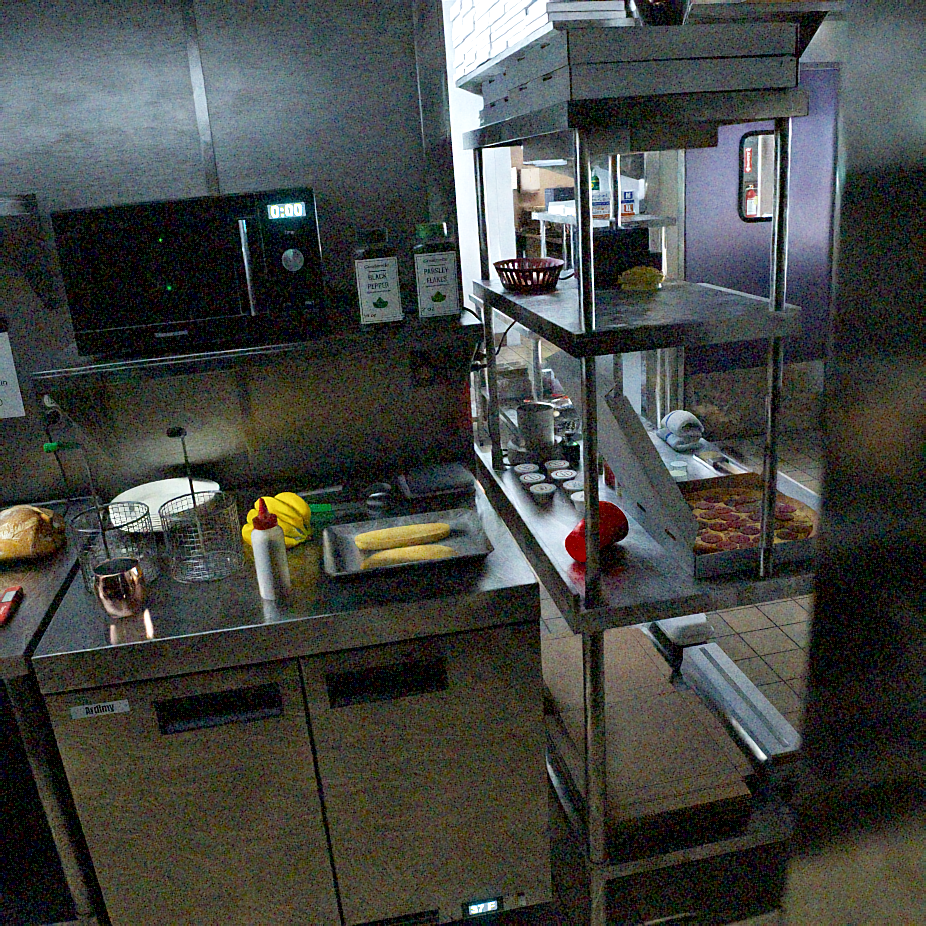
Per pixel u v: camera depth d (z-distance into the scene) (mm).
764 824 1820
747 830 1808
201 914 1657
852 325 106
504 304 1822
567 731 2096
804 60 4426
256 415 2158
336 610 1521
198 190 1971
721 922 1871
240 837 1616
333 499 2025
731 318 1399
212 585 1652
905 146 92
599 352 1374
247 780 1580
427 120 2003
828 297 4887
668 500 1550
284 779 1594
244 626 1489
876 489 106
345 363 2159
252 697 1569
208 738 1538
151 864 1600
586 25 4263
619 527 1731
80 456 2107
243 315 1665
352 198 2040
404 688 1592
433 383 2211
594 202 4437
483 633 1575
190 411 2124
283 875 1662
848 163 102
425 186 2062
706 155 4504
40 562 1841
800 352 4961
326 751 1591
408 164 2039
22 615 1605
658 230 4554
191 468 2169
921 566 99
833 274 109
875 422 104
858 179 101
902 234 95
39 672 1442
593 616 1525
